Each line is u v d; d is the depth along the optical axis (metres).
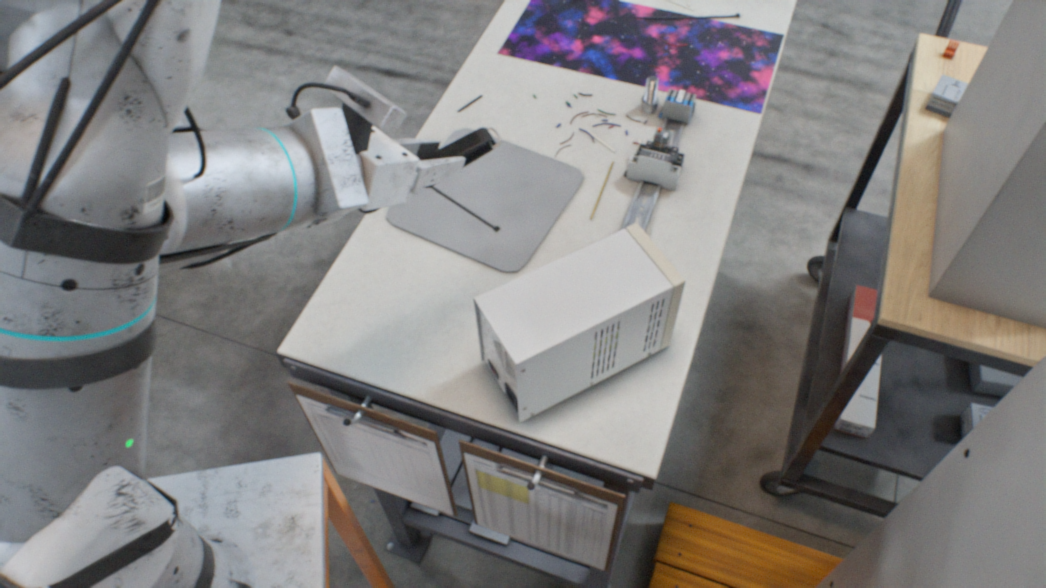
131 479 0.527
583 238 1.225
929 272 1.280
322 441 1.247
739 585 1.660
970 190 1.184
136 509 0.533
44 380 0.442
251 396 2.068
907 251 1.305
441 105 1.406
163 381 2.097
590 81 1.439
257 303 2.241
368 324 1.137
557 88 1.428
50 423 0.462
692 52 1.481
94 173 0.399
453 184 1.289
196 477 0.977
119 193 0.412
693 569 1.680
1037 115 0.985
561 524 1.158
